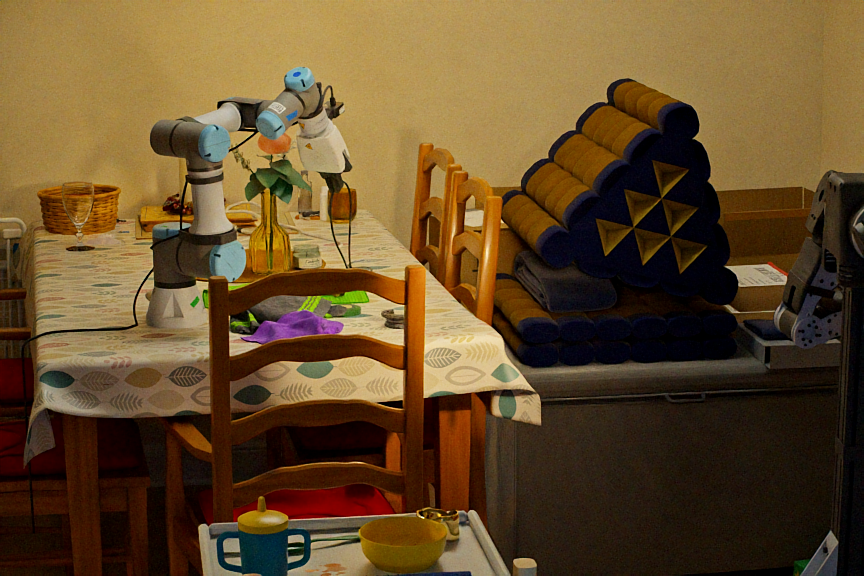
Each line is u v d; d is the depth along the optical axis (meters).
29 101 5.249
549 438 4.566
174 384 3.848
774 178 5.620
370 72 5.375
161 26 5.259
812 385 4.636
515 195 4.993
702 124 5.550
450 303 4.275
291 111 4.075
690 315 4.622
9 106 5.244
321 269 3.520
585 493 4.609
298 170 5.406
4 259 5.336
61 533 5.135
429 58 5.390
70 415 3.877
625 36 5.459
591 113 4.976
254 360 3.547
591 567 4.654
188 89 5.309
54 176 5.306
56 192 5.196
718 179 5.595
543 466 4.580
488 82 5.430
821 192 3.232
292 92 4.093
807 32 5.536
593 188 4.554
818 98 5.585
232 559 2.814
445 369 3.948
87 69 5.254
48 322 4.123
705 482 4.644
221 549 2.717
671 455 4.617
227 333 3.517
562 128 5.492
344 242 4.956
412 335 3.602
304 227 5.158
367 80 5.378
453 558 2.816
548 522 4.613
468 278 5.111
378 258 4.755
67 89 5.258
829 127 5.539
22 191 5.302
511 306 4.746
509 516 4.687
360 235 5.038
